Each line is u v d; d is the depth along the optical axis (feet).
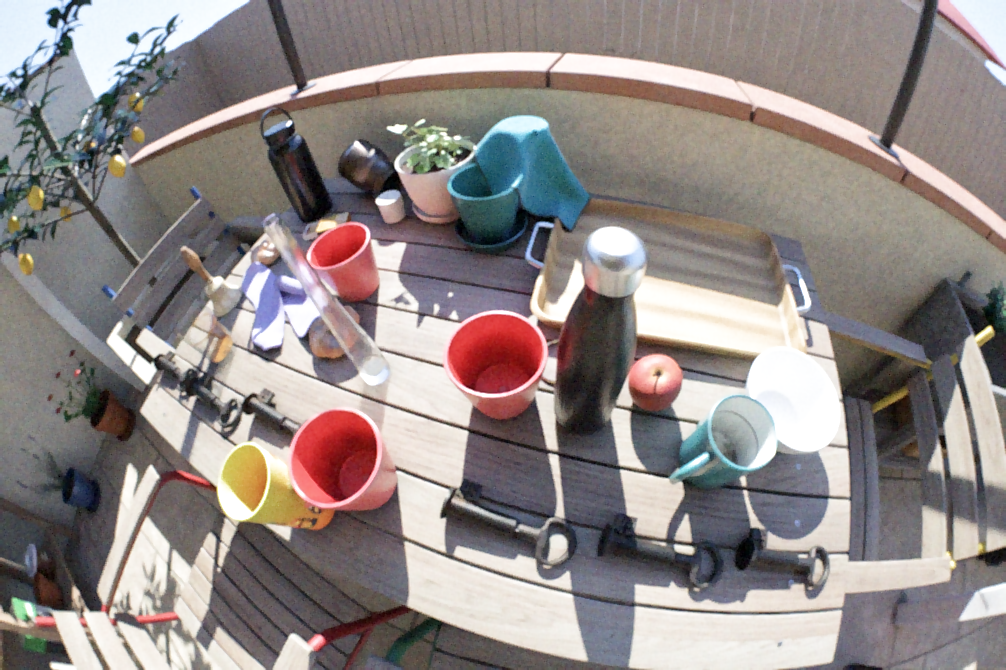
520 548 1.110
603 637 0.893
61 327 2.908
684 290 1.694
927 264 1.624
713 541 1.034
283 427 1.379
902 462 2.232
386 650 2.485
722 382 1.401
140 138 2.644
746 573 0.935
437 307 1.771
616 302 0.760
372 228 2.226
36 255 2.192
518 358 1.471
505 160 1.821
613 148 2.208
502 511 1.194
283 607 1.642
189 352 1.757
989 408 0.810
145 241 4.502
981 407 0.884
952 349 1.423
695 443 1.077
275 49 9.158
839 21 4.084
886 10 2.930
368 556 1.106
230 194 3.783
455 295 1.807
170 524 3.103
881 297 2.115
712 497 1.131
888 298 2.079
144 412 1.505
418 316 1.747
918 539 2.076
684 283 1.721
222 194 3.826
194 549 2.947
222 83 10.583
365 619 1.515
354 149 2.166
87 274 3.349
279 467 0.957
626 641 0.872
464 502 1.146
